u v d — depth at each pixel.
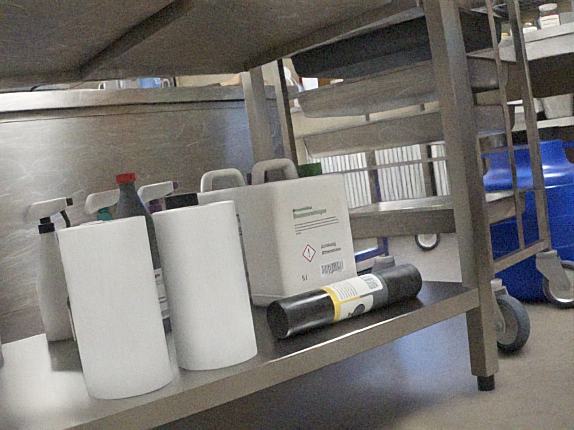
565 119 2.578
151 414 0.798
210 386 0.846
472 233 1.152
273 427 1.191
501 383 1.215
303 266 1.241
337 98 1.675
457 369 1.345
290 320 0.992
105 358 0.818
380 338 1.020
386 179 3.920
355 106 1.654
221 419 1.273
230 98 3.069
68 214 2.506
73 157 2.528
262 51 1.475
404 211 1.572
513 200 1.588
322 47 1.674
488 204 1.424
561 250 1.733
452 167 1.161
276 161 1.269
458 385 1.249
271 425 1.203
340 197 1.303
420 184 3.764
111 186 2.648
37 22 0.941
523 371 1.257
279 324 1.012
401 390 1.278
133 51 1.262
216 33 1.227
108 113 2.649
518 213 1.535
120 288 0.814
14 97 2.313
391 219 1.625
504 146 1.845
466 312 1.193
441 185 3.675
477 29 1.506
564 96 2.644
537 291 1.766
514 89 3.357
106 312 0.812
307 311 1.011
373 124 1.610
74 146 2.532
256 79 1.612
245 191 1.264
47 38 1.043
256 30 1.253
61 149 2.491
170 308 0.925
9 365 1.094
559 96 2.658
